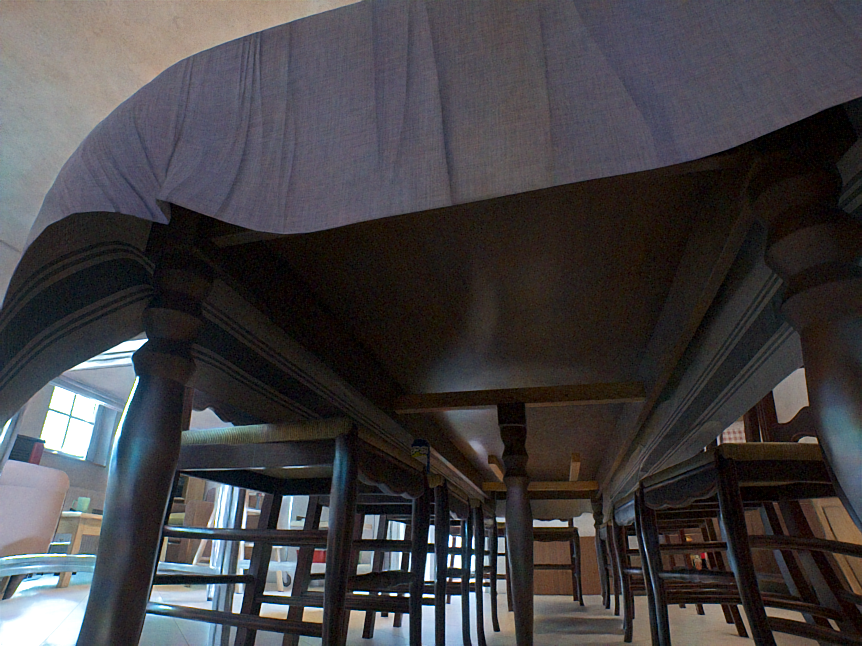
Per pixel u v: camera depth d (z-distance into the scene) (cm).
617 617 245.6
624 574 177.1
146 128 54.4
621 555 179.9
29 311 54.8
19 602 258.5
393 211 43.5
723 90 37.8
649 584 139.9
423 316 112.1
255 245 83.7
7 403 51.2
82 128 332.3
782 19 38.0
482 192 41.4
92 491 520.2
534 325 115.1
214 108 56.5
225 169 50.8
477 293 101.7
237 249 78.5
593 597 383.9
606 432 208.9
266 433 84.3
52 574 422.0
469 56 47.9
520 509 128.2
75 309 63.4
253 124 54.0
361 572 259.4
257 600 114.4
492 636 190.4
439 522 128.6
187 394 96.5
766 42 37.6
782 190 46.0
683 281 87.8
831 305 40.9
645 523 127.3
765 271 75.4
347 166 47.9
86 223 65.4
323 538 74.9
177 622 187.4
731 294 92.5
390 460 95.2
